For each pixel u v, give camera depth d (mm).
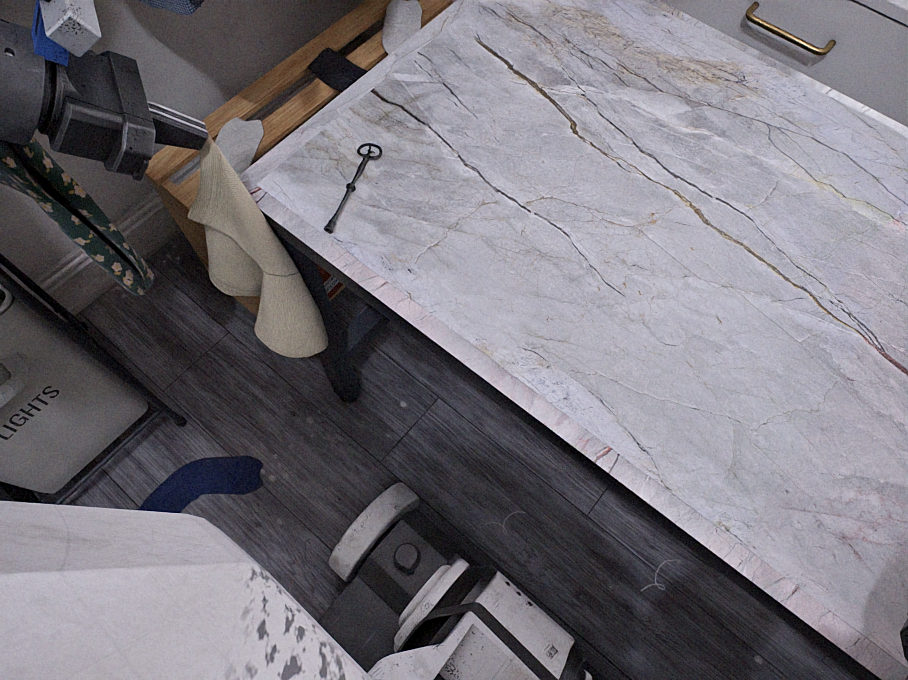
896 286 682
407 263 683
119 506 1267
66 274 1360
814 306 669
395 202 718
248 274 819
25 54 452
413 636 623
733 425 610
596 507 1284
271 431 1340
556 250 694
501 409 1371
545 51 828
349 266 681
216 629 60
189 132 569
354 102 783
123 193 1368
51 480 1146
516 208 717
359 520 1069
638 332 652
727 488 584
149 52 1216
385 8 1309
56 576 56
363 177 732
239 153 1129
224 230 711
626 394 622
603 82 805
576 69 815
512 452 1330
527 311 660
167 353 1413
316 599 1199
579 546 1250
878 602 544
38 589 54
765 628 1192
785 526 570
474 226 705
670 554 1247
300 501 1278
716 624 1194
